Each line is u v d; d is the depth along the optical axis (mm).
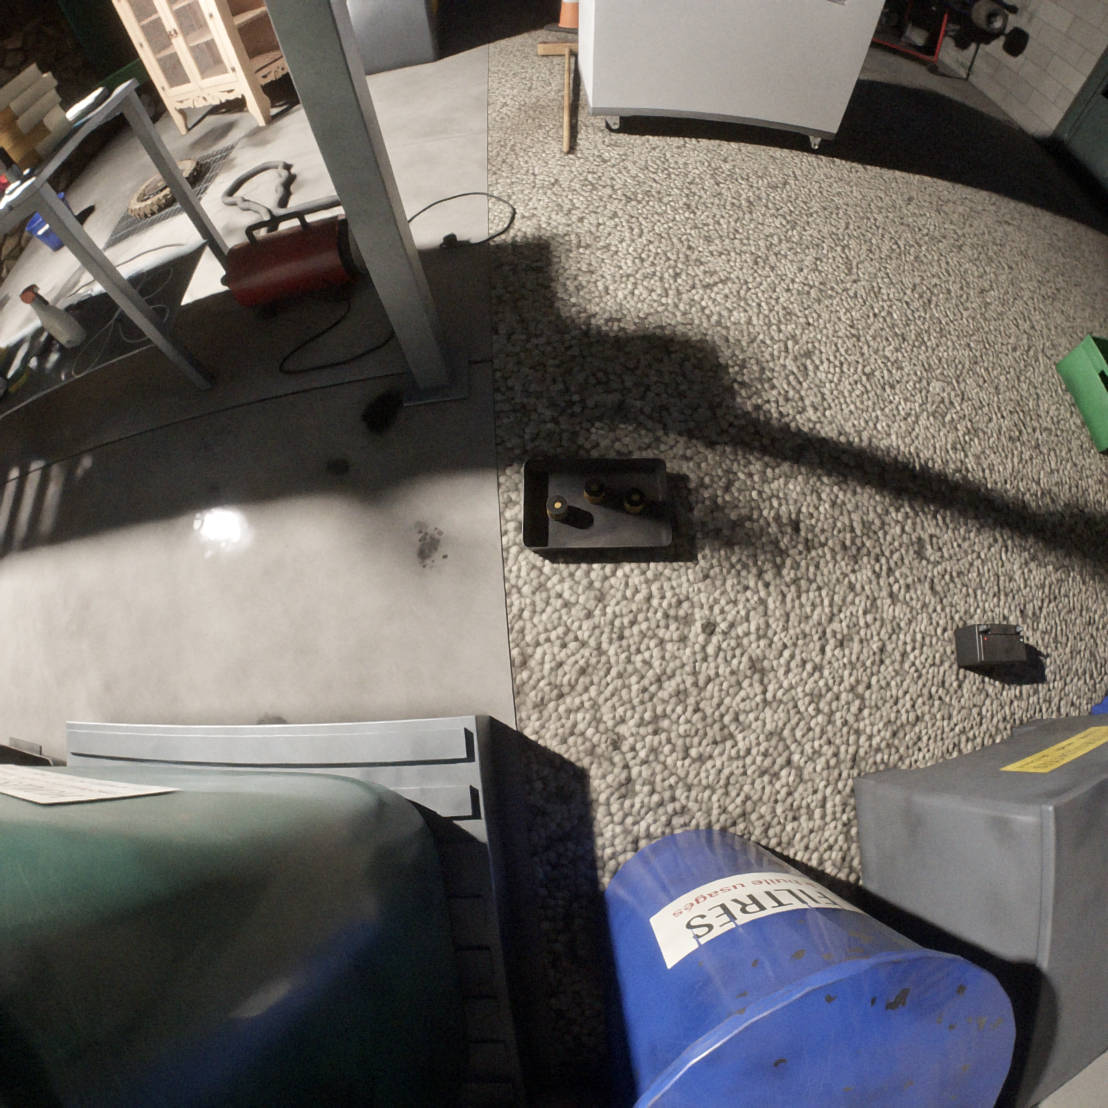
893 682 940
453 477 1063
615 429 1096
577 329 1178
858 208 1381
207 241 1064
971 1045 245
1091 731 614
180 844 291
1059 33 1121
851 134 1576
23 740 788
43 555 1020
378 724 787
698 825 871
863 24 867
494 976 672
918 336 1205
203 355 1188
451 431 1095
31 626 961
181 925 215
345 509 1044
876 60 2064
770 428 1101
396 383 1135
